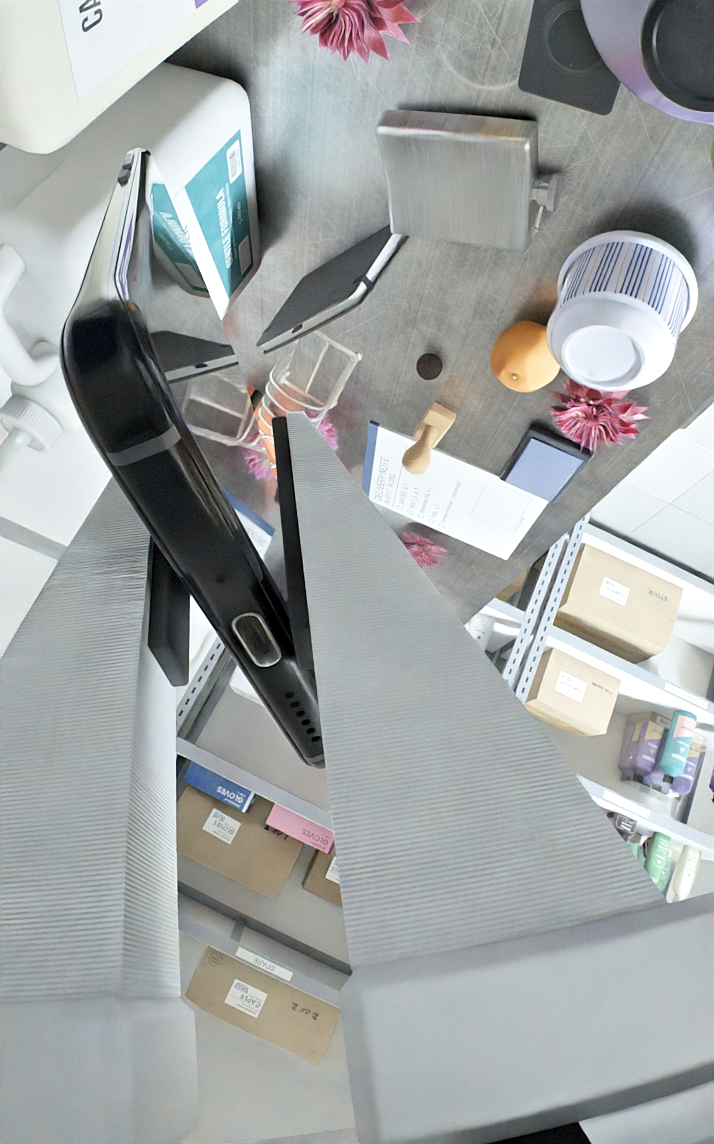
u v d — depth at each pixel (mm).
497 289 512
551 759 51
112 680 56
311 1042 1606
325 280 529
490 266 495
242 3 380
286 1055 1914
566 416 571
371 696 55
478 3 328
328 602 61
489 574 984
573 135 375
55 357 455
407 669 56
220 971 1648
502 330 548
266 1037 1600
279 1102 1859
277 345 550
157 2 292
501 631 2217
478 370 605
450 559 999
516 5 320
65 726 53
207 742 2235
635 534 2264
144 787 54
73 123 290
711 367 481
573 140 378
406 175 429
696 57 122
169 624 63
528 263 477
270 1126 1829
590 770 2360
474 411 660
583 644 2073
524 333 502
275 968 1641
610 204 405
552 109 366
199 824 1926
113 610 61
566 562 2168
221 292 533
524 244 434
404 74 386
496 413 648
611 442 610
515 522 806
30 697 55
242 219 509
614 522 2259
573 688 2086
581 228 431
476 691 55
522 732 52
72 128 292
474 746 52
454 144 389
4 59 241
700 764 2376
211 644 2062
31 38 237
